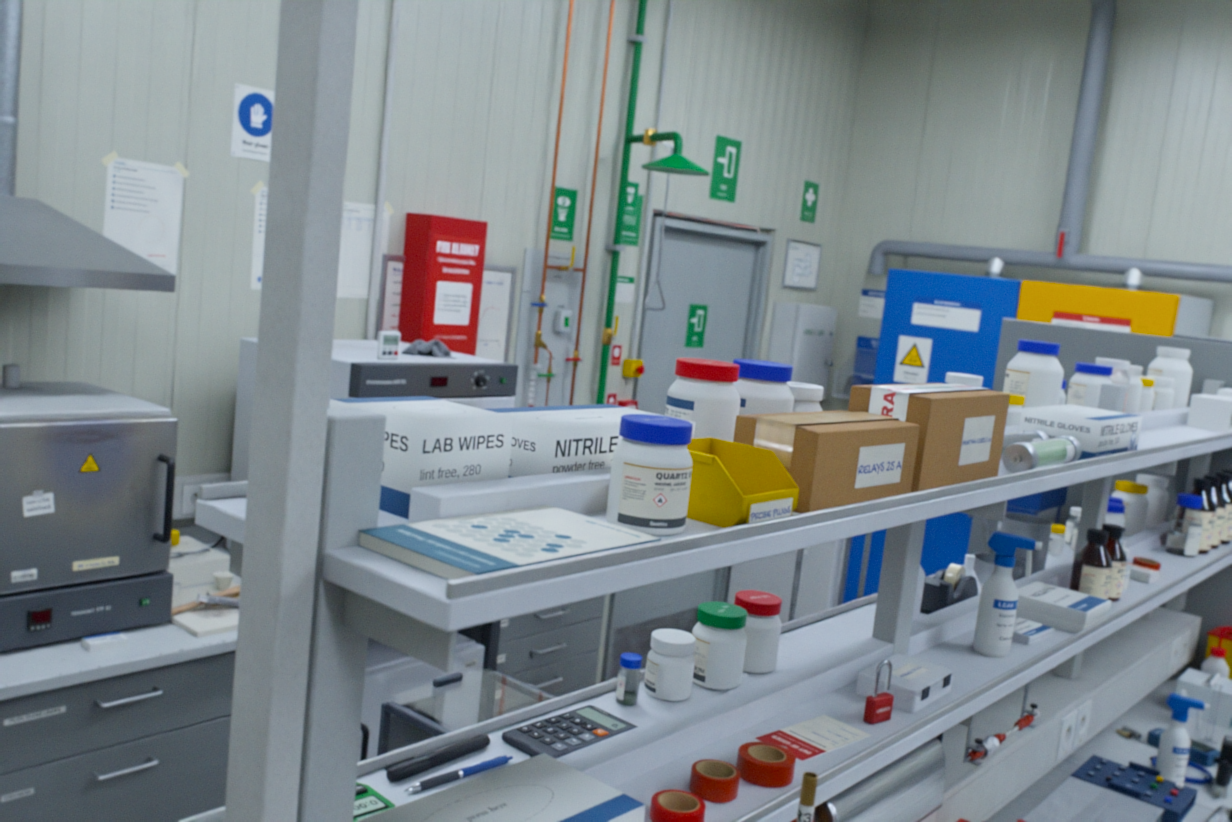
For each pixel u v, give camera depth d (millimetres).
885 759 1345
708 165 4901
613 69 4344
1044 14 5144
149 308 3087
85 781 2396
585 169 4315
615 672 5082
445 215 3828
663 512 993
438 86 3716
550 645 3679
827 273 5821
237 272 3271
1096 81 4854
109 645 2438
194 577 2923
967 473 1451
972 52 5364
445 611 755
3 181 2646
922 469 1338
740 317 5384
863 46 5724
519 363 4203
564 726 1276
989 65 5313
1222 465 3017
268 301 808
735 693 1390
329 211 791
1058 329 3282
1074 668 2376
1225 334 4706
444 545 846
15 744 2269
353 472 851
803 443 1160
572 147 4242
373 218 3603
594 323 4500
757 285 5396
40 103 2789
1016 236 5253
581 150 4282
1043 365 2163
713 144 4904
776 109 5227
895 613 1654
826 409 5915
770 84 5158
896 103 5618
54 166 2838
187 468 3252
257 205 3284
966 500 1406
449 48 3725
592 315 4483
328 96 775
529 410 1203
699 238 5035
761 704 1384
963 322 4806
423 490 943
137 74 2959
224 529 927
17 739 2270
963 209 5412
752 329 5425
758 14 5000
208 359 3246
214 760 2631
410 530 879
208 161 3148
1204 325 4652
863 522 1199
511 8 3902
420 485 964
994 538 1738
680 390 1340
